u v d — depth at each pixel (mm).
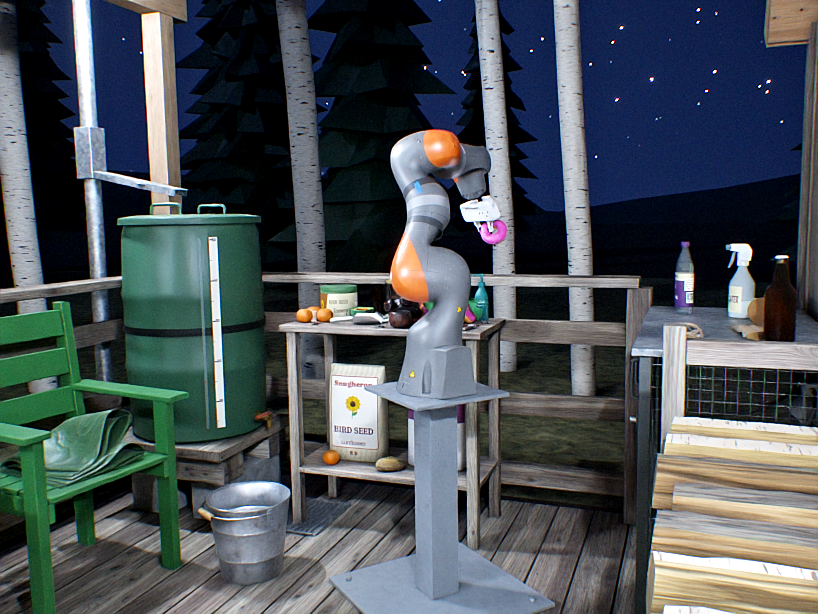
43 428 2942
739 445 1285
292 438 2993
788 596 786
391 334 2772
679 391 1574
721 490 1079
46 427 2956
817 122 2540
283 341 7652
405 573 2577
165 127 3524
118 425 2587
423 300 2309
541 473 3113
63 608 2407
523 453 3932
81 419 2575
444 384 2237
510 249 5973
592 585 2497
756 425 1403
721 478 1156
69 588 2538
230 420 3032
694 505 1051
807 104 2634
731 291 2516
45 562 2207
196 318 2924
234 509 2727
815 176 2552
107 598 2466
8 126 5303
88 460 2453
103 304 3392
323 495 3349
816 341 2047
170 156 3563
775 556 902
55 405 2745
